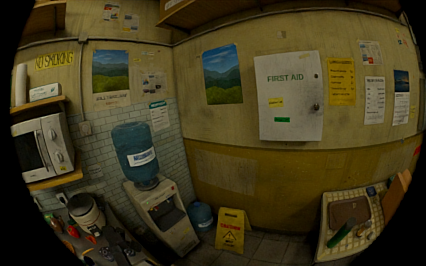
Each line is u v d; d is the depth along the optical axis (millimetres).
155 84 1077
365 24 355
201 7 741
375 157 399
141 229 690
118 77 791
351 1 363
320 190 666
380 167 346
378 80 381
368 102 453
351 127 544
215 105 1057
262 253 653
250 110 914
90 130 573
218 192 1190
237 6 758
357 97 506
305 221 716
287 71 617
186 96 1207
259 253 662
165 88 1167
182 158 1296
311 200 703
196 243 848
